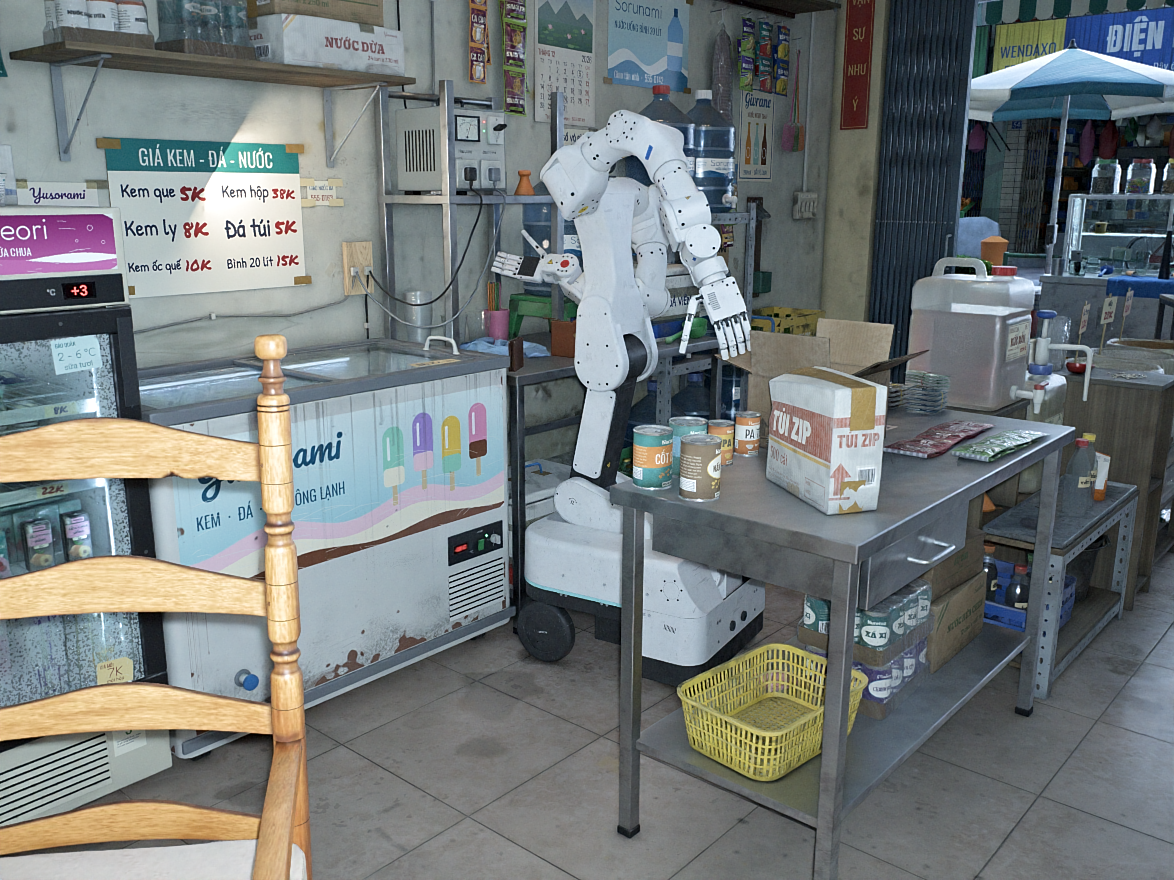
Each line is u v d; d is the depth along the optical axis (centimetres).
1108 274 605.4
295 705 126.8
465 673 288.4
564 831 217.3
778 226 502.6
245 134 284.4
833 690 175.7
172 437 122.9
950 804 227.3
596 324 279.0
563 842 213.6
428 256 340.2
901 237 516.5
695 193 225.3
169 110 267.4
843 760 179.6
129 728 129.7
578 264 318.7
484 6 337.8
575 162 250.9
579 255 349.1
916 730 215.1
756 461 217.1
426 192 335.3
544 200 329.2
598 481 296.3
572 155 250.9
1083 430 332.4
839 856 209.4
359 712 266.7
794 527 174.4
